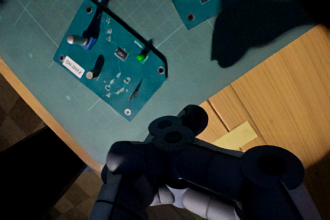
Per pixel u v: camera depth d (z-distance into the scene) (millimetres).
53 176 682
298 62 120
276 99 135
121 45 131
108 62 138
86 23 127
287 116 139
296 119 139
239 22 115
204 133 157
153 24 124
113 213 59
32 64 150
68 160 779
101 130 169
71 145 185
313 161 151
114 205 62
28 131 1308
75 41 112
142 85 142
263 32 115
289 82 128
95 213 61
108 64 139
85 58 139
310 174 157
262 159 51
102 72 142
